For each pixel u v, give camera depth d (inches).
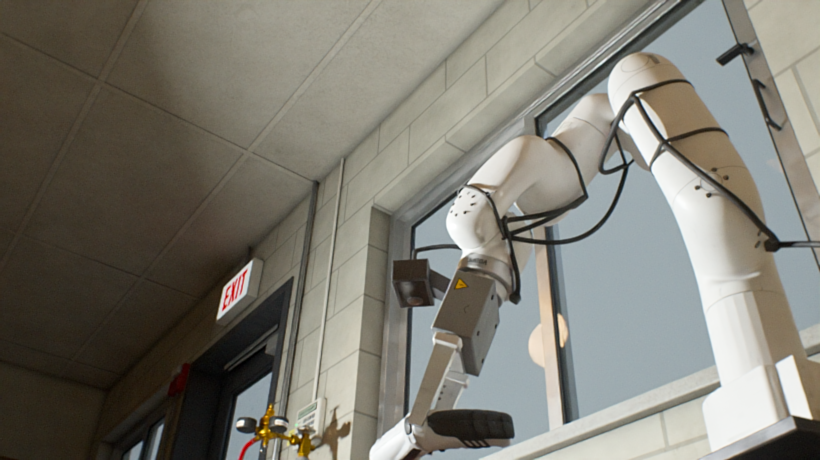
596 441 54.23
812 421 21.22
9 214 134.46
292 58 103.11
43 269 148.89
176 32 100.18
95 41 101.89
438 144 93.88
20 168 124.03
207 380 141.61
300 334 106.26
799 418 21.08
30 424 180.29
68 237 139.64
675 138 28.98
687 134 28.95
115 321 165.09
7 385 181.31
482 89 89.96
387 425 85.64
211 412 139.01
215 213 132.14
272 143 117.06
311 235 118.03
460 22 97.29
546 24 83.49
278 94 108.63
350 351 91.55
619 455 52.05
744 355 27.18
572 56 81.32
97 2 96.71
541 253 74.07
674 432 49.12
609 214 36.88
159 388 156.03
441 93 99.02
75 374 187.93
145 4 96.54
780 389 24.45
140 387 169.43
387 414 86.40
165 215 133.11
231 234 137.09
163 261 145.09
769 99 58.12
